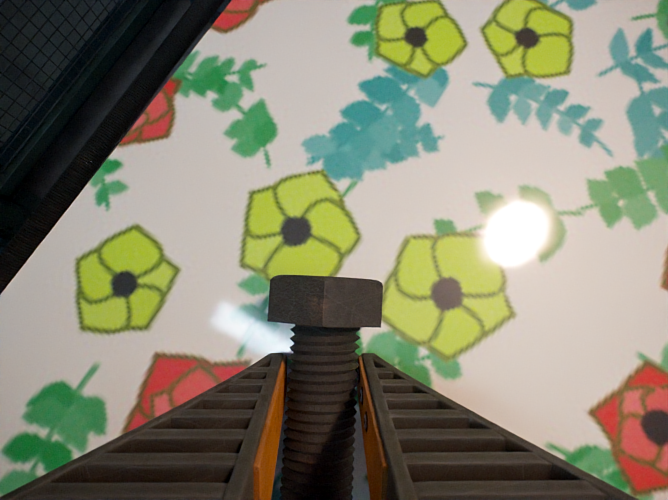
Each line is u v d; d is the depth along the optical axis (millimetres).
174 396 140
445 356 141
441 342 142
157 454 78
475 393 138
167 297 146
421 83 160
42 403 140
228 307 145
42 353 143
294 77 162
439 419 94
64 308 146
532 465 78
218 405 101
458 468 77
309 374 116
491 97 159
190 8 707
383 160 154
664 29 163
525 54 162
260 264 148
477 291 145
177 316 145
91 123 1035
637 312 143
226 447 85
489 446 86
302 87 161
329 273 147
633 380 138
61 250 150
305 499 113
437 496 68
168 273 148
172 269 148
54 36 893
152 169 155
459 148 155
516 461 78
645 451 134
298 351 118
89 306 146
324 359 116
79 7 909
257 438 84
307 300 112
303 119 158
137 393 140
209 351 142
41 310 146
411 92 160
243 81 162
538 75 160
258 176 154
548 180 152
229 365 141
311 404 116
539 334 142
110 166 156
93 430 138
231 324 144
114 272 148
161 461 76
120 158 156
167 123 159
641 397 137
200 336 143
